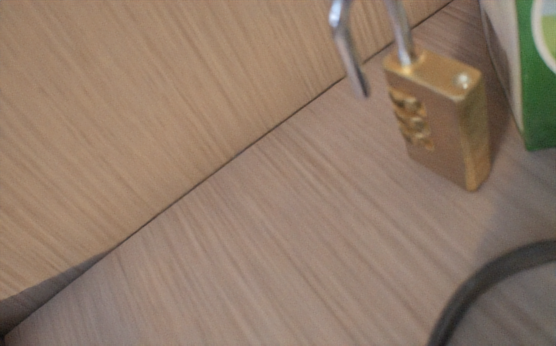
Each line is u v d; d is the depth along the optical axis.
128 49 0.150
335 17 0.106
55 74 0.141
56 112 0.148
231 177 0.188
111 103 0.158
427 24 0.203
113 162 0.170
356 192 0.162
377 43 0.203
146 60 0.156
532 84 0.121
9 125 0.141
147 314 0.161
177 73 0.165
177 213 0.187
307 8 0.176
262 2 0.166
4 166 0.147
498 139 0.152
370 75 0.196
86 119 0.156
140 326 0.159
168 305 0.161
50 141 0.152
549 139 0.138
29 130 0.146
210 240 0.172
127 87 0.158
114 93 0.156
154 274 0.172
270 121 0.197
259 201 0.175
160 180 0.185
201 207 0.184
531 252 0.113
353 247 0.149
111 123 0.162
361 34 0.196
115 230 0.187
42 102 0.144
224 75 0.175
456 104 0.117
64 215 0.170
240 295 0.153
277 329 0.140
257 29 0.171
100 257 0.190
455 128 0.125
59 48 0.137
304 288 0.146
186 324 0.153
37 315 0.181
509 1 0.110
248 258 0.161
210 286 0.160
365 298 0.136
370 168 0.166
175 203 0.191
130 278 0.175
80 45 0.141
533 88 0.122
